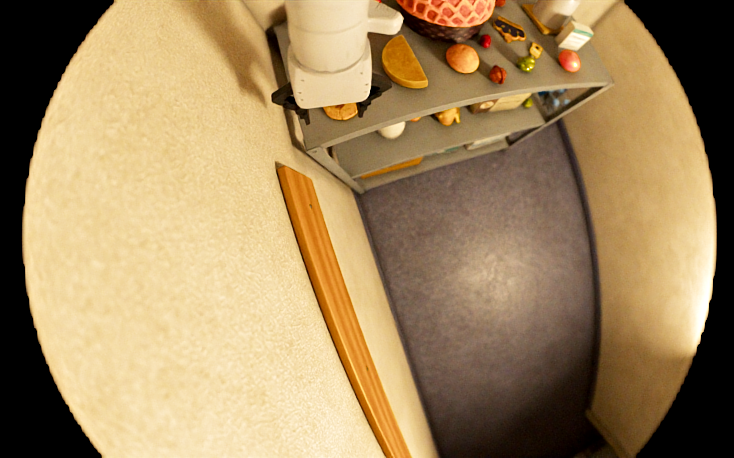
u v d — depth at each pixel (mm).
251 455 132
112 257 93
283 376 226
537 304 1284
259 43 433
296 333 288
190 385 118
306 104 289
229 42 290
